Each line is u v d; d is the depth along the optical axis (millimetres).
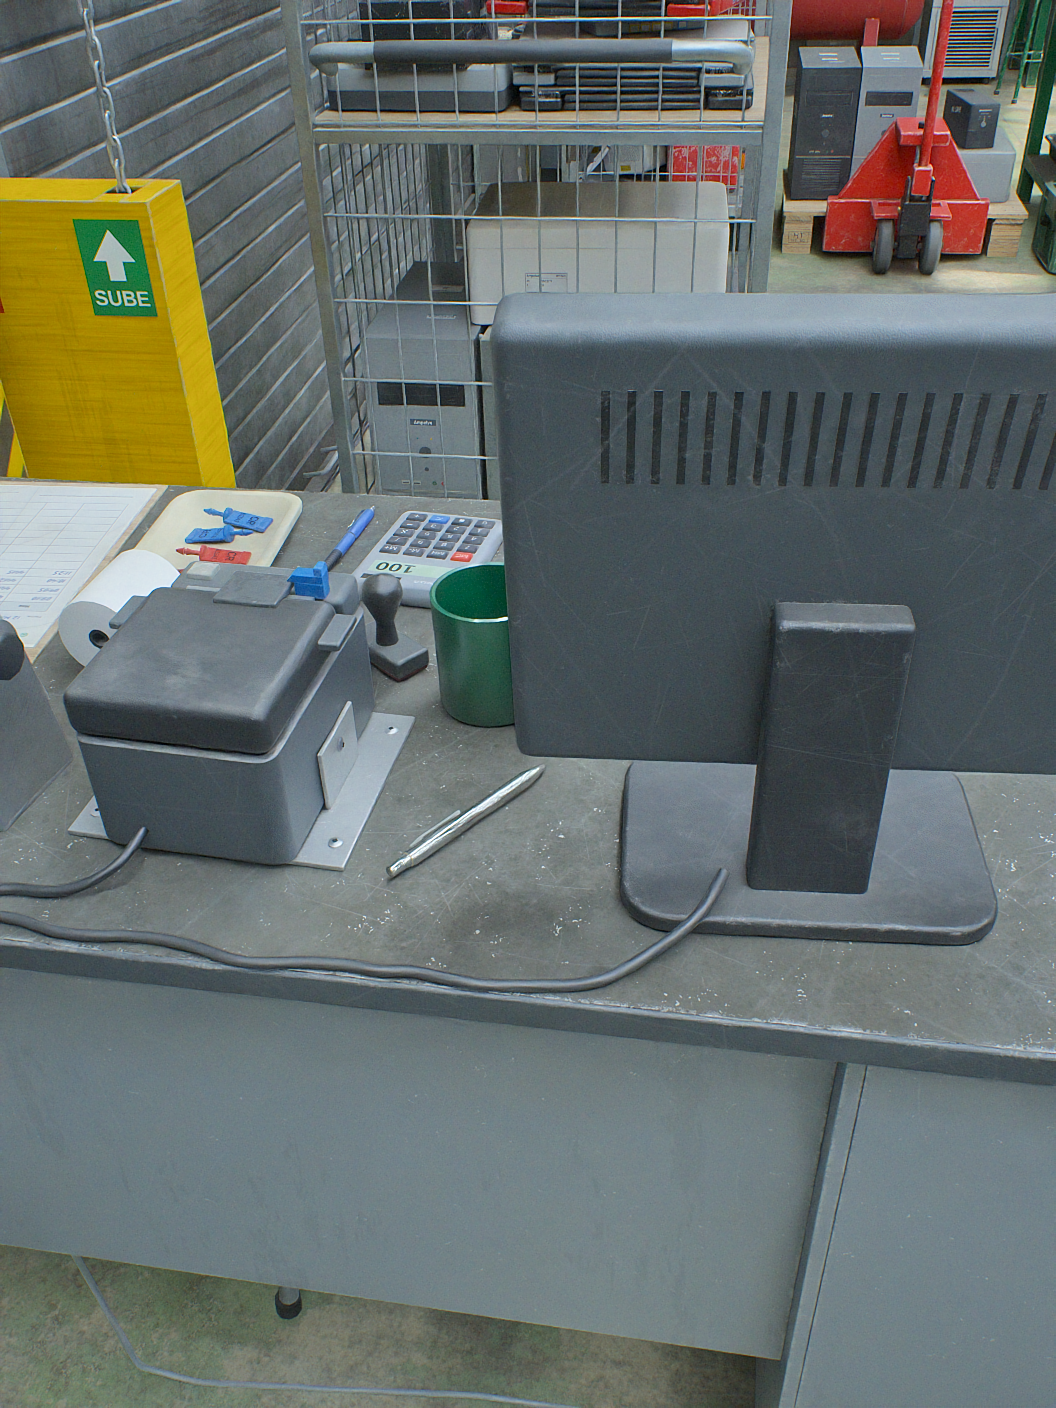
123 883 769
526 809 815
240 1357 1284
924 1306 834
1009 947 706
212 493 1159
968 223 4090
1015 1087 692
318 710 784
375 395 2096
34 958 736
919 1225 782
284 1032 811
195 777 737
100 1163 945
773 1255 870
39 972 816
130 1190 962
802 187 4288
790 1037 668
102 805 770
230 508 1139
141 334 1471
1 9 1604
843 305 546
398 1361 1276
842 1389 916
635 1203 860
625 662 675
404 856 767
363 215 1876
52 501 1193
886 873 737
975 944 708
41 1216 1009
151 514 1176
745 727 702
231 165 2360
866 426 561
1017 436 559
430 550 1063
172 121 2101
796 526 603
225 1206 953
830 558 615
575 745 724
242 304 2456
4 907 756
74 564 1091
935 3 6446
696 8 1689
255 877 770
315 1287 1004
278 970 709
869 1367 892
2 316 1487
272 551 1065
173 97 2100
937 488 581
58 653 984
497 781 839
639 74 1772
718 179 4276
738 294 558
